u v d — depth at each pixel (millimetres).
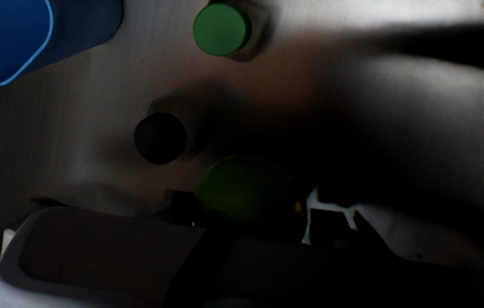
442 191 219
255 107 264
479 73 208
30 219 210
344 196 243
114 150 321
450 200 218
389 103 228
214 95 277
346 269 170
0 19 284
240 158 238
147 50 299
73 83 335
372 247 194
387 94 228
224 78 273
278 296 159
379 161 233
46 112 352
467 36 209
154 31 295
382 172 232
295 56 250
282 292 161
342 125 240
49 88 348
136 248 189
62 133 345
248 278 169
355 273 168
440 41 214
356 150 238
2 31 280
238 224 215
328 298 157
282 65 254
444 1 212
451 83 213
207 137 282
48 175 357
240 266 175
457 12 210
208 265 163
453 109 214
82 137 335
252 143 267
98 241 195
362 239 200
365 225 239
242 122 269
